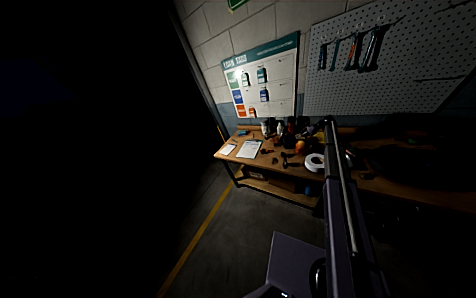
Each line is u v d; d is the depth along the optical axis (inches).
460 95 24.88
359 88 31.03
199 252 49.46
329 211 14.50
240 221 54.85
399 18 21.89
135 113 129.21
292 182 46.32
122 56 100.69
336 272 10.61
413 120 30.83
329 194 15.92
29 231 89.10
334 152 21.57
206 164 96.61
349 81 30.99
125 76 93.90
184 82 150.25
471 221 36.81
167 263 49.39
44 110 694.79
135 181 104.57
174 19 39.58
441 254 33.55
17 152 115.50
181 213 66.54
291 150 40.33
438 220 23.36
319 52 29.86
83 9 49.72
